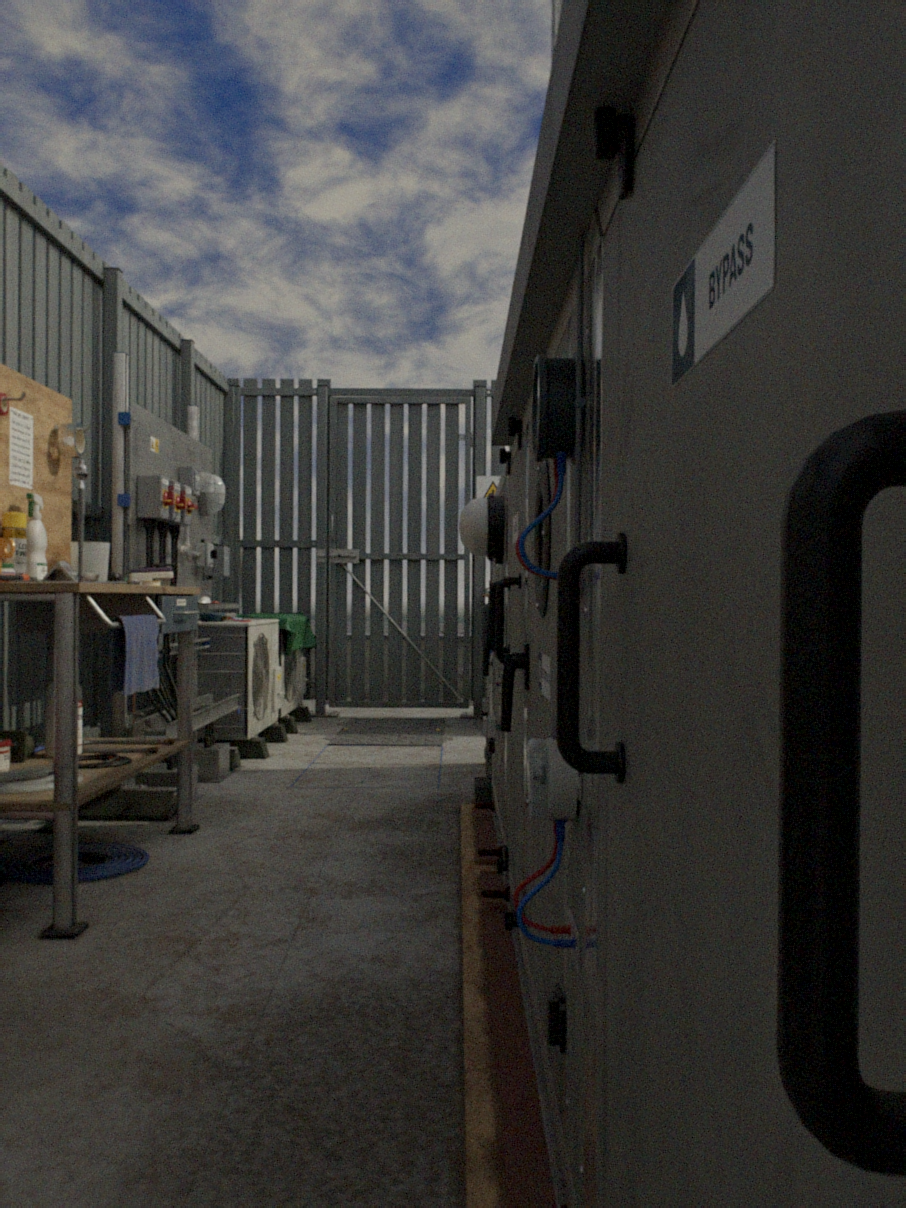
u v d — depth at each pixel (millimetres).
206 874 2882
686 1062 567
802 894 236
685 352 580
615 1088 816
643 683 706
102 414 4433
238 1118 1534
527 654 1818
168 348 5409
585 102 763
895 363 302
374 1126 1514
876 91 317
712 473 518
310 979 2095
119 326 4349
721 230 502
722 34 504
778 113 414
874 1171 238
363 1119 1534
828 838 234
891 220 305
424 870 2940
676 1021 594
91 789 2521
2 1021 1878
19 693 3597
